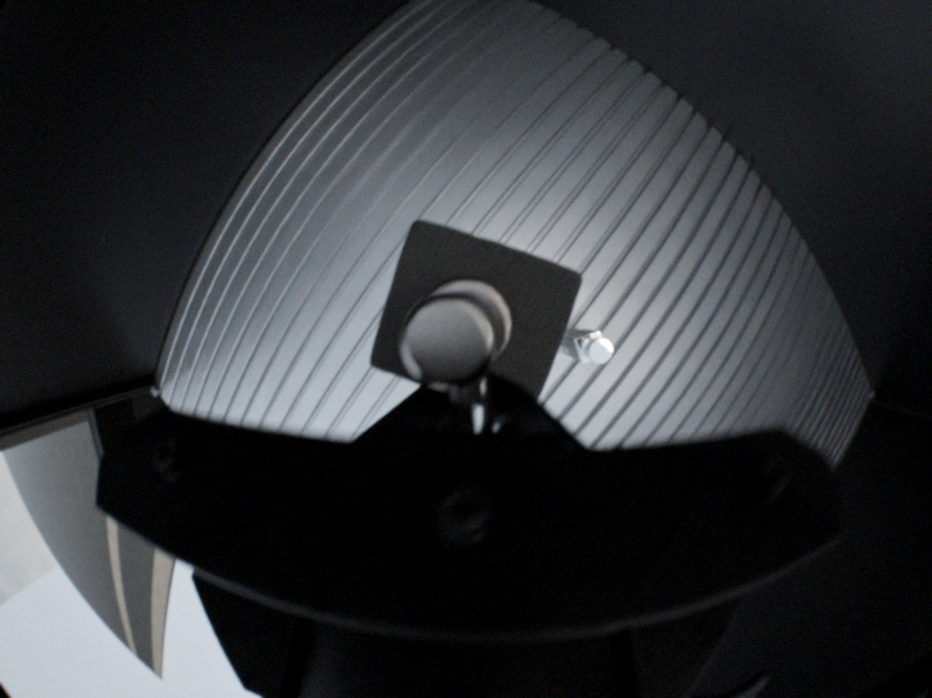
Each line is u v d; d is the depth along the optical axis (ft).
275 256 1.551
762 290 1.487
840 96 0.491
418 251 0.415
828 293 1.419
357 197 1.502
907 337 0.835
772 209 1.388
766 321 1.479
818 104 0.635
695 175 1.405
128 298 1.171
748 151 1.282
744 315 1.482
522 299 0.411
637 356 1.566
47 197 0.432
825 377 1.487
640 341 1.529
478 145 1.449
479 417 1.604
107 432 1.618
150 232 1.109
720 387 1.537
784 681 0.700
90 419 1.447
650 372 1.584
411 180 1.483
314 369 1.645
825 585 1.015
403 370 0.440
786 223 1.390
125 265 1.048
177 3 0.405
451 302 0.224
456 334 0.227
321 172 1.510
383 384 1.605
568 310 0.410
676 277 1.482
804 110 0.734
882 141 0.428
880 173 0.544
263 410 1.656
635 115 1.417
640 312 1.551
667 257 1.473
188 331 1.627
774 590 1.432
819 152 0.834
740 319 1.486
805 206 1.189
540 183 1.461
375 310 1.564
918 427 0.826
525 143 1.438
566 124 1.450
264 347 1.612
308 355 1.605
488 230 1.500
